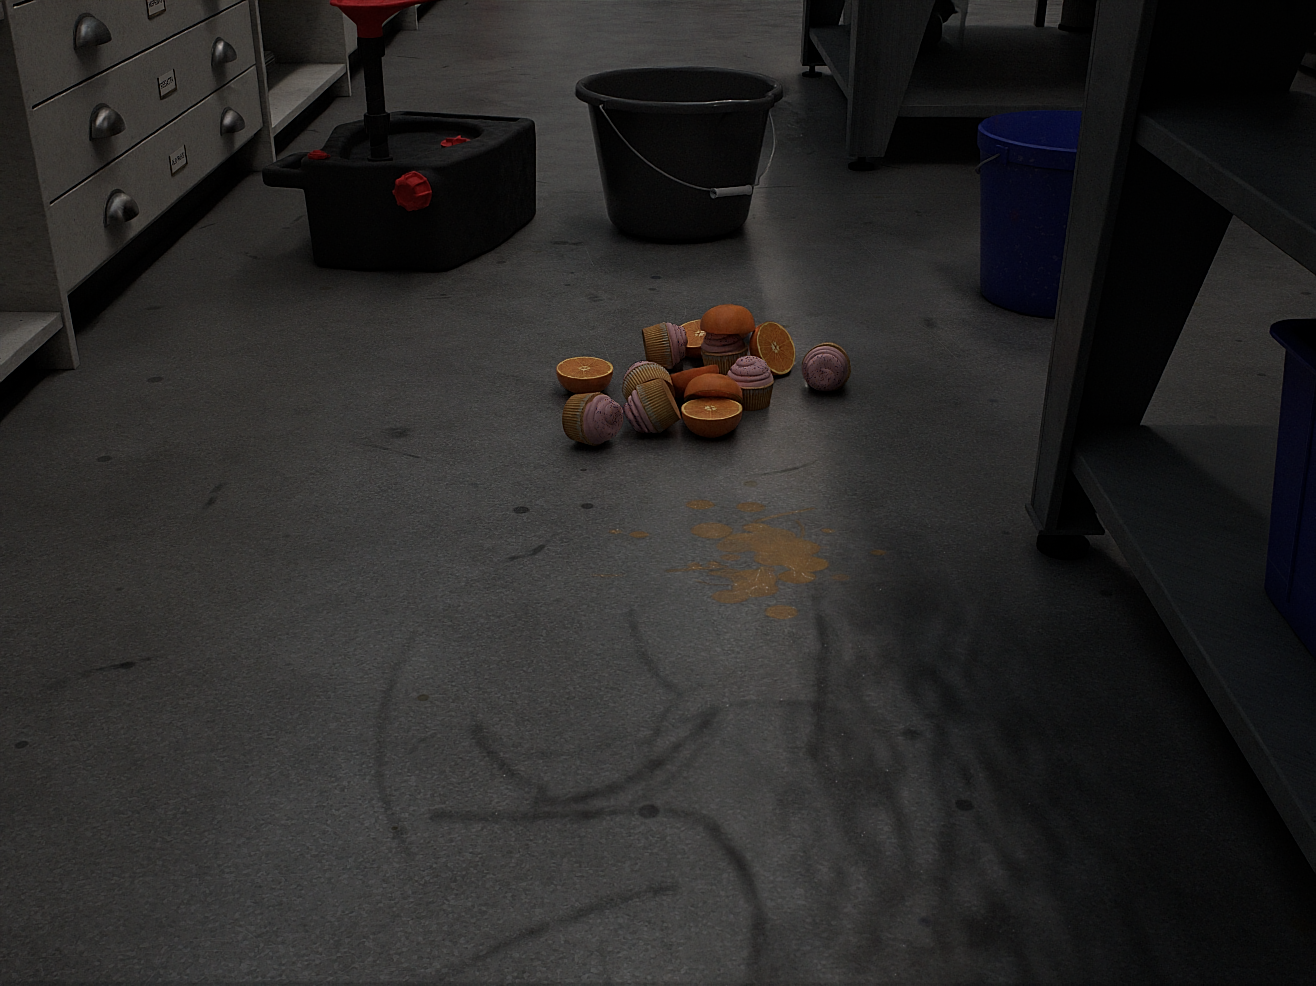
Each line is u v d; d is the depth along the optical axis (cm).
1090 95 125.6
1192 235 132.1
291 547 143.6
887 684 122.2
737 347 184.5
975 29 371.2
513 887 99.4
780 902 98.2
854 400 179.0
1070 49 343.2
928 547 144.3
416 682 122.1
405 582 137.4
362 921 96.3
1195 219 131.4
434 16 478.0
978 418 174.1
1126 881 100.2
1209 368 189.6
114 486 156.0
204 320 204.6
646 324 204.0
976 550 143.8
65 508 151.1
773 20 473.7
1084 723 117.2
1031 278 205.1
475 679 122.5
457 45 424.4
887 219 254.6
